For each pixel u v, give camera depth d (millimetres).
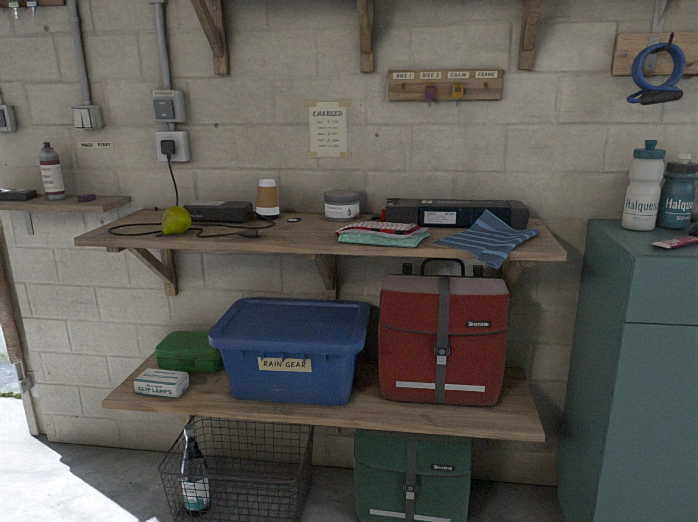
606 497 1320
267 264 1649
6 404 2241
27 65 1566
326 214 1487
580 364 1493
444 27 1376
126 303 1764
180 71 1508
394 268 1593
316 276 1637
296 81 1470
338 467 1889
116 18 1489
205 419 1796
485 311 1332
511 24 1352
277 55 1457
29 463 1881
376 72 1433
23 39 1545
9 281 1857
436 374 1411
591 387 1390
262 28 1441
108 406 1477
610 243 1286
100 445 1964
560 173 1444
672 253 1154
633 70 1281
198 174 1592
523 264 1238
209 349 1604
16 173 1678
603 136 1401
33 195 1621
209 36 1396
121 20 1488
